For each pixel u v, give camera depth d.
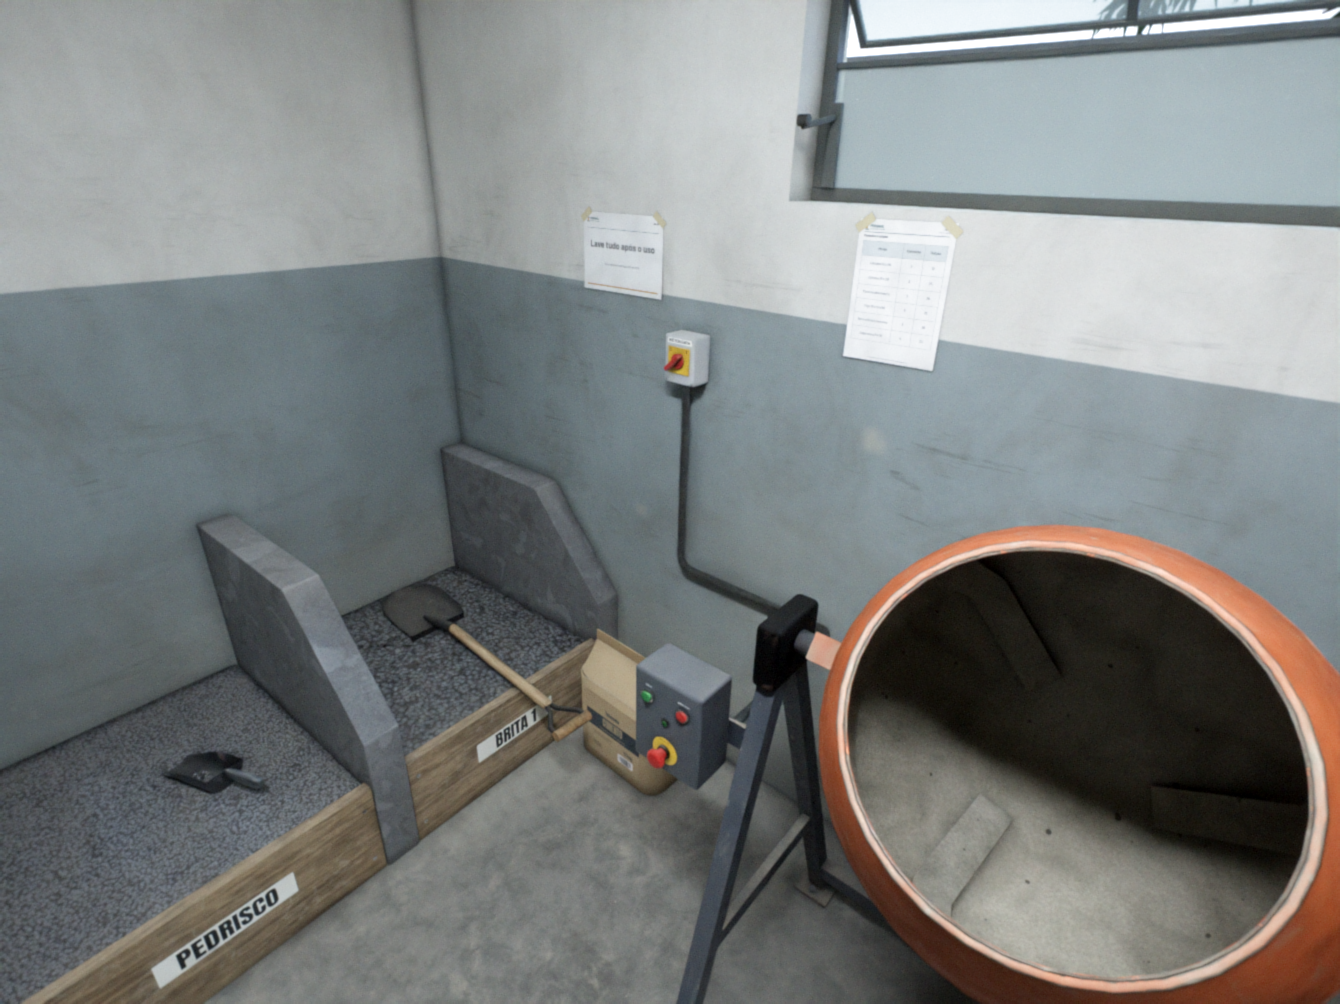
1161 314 1.261
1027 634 1.208
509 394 2.535
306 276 2.205
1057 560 1.152
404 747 2.067
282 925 1.816
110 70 1.734
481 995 1.733
